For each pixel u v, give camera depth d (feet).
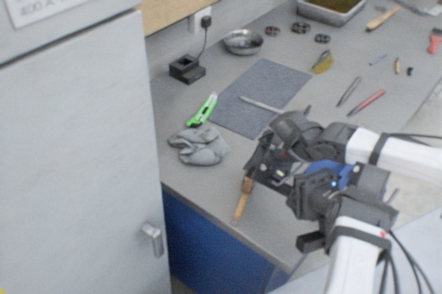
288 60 4.833
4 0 1.132
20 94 1.357
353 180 2.134
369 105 4.268
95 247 2.345
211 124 3.947
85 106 1.630
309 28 5.298
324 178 2.393
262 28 5.363
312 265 5.794
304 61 4.830
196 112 4.069
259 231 3.087
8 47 1.227
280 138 2.688
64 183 1.798
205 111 3.973
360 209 1.879
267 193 3.355
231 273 3.870
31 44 1.285
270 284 3.604
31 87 1.376
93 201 2.061
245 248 3.324
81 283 2.456
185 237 4.056
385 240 1.711
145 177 2.349
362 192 2.018
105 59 1.574
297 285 2.929
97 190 2.033
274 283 3.865
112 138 1.889
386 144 2.321
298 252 2.975
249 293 3.898
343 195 2.099
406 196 6.782
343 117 4.109
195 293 5.425
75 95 1.555
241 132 3.864
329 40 5.120
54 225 1.914
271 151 2.926
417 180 7.051
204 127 3.911
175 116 4.010
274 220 3.165
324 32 5.351
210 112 4.059
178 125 3.916
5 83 1.288
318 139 2.476
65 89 1.499
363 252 1.651
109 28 1.504
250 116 4.041
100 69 1.582
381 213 1.875
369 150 2.331
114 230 2.412
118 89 1.730
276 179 2.802
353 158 2.412
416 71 4.774
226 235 3.402
